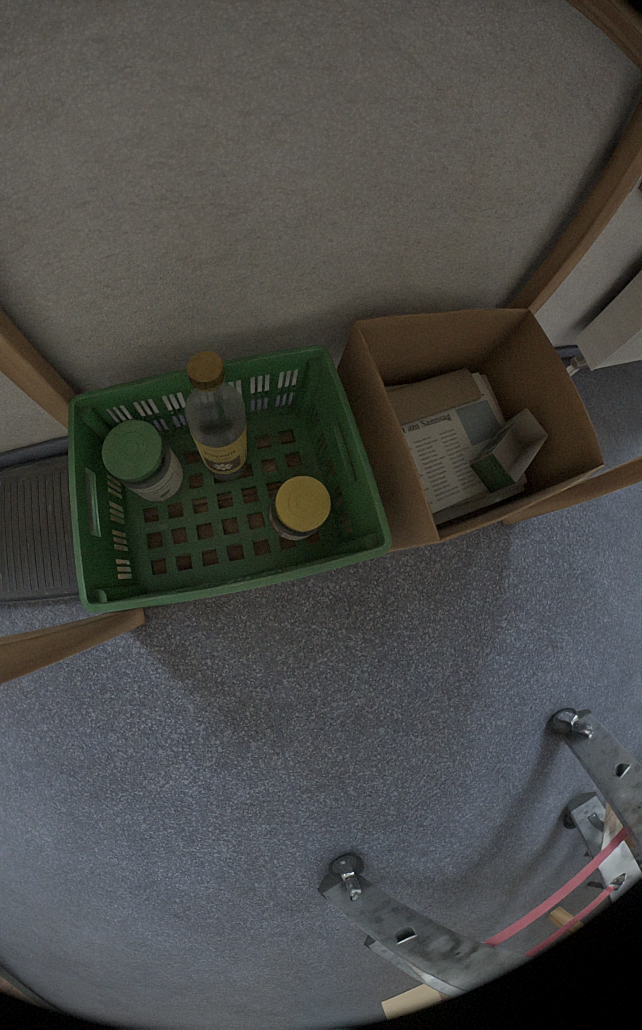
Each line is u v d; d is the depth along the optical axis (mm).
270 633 576
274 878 352
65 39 108
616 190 177
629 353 506
